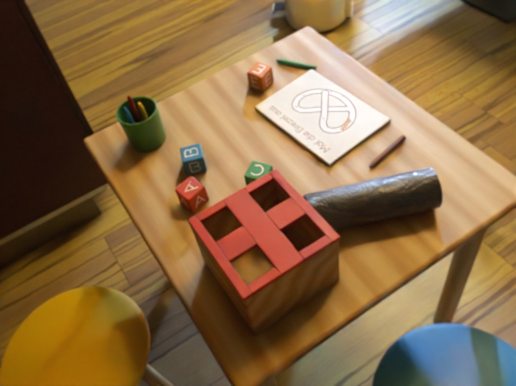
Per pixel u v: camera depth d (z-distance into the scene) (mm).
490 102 1629
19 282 1443
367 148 910
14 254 1475
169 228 859
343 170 886
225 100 1040
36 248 1505
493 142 1528
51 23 2262
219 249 684
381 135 925
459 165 860
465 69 1737
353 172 881
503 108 1606
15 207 1352
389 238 791
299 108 985
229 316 746
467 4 1956
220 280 742
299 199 717
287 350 704
